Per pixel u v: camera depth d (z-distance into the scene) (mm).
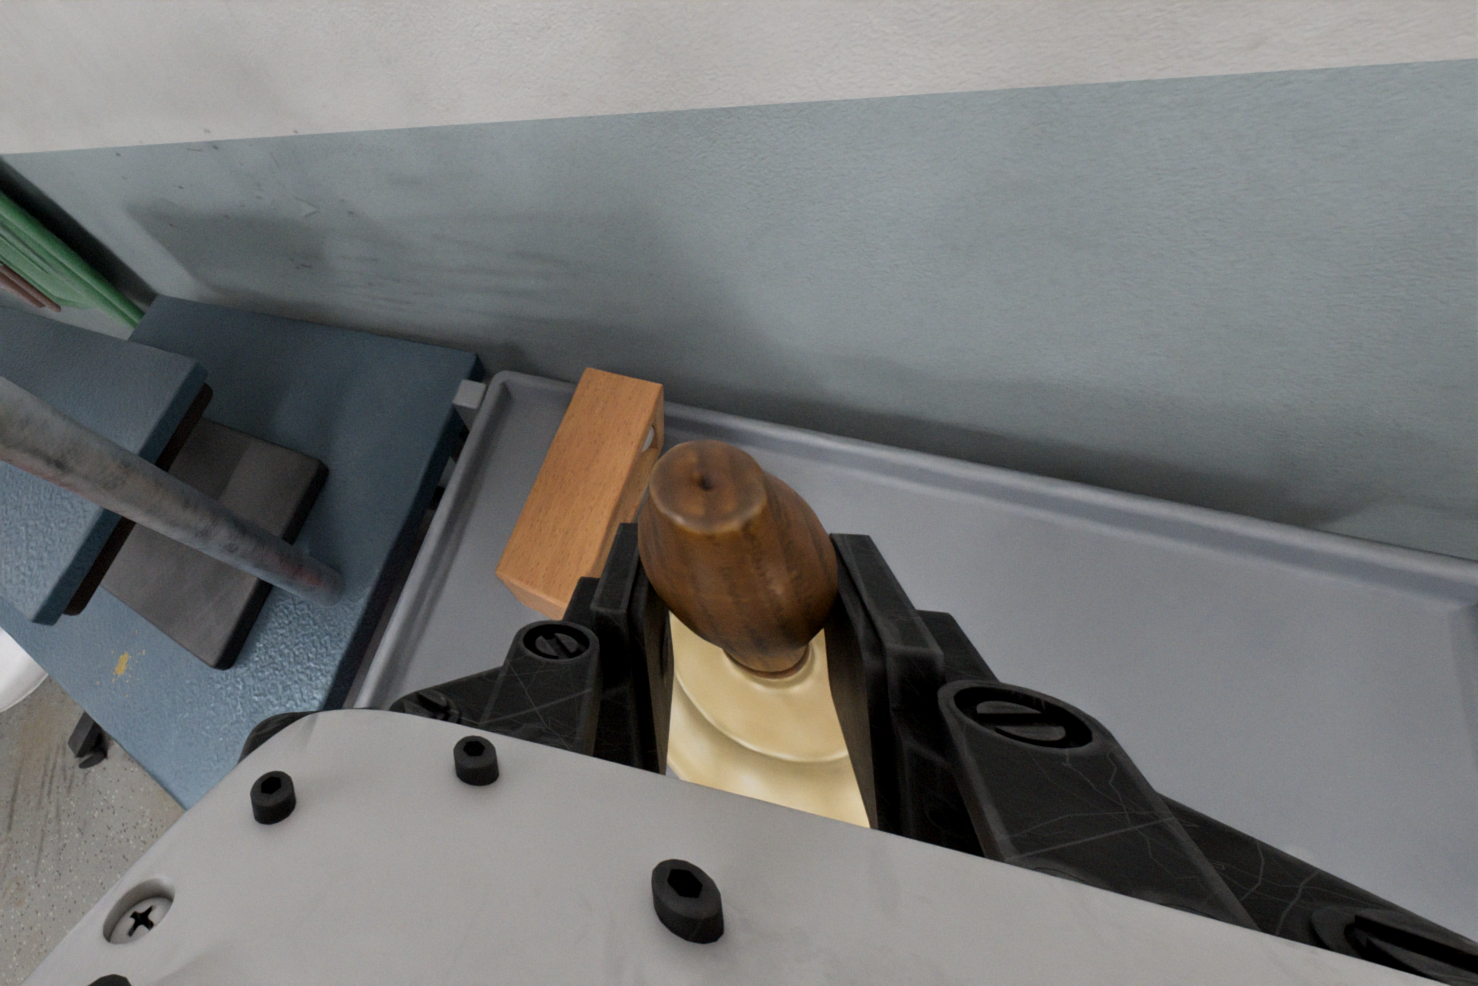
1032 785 52
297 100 435
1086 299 299
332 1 348
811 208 324
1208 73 210
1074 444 384
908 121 266
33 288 1172
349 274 633
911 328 363
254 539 388
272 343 696
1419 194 213
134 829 1286
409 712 79
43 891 1302
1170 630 275
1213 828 51
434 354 584
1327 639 256
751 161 317
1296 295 257
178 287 926
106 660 562
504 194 423
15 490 410
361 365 618
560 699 73
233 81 449
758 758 140
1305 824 235
